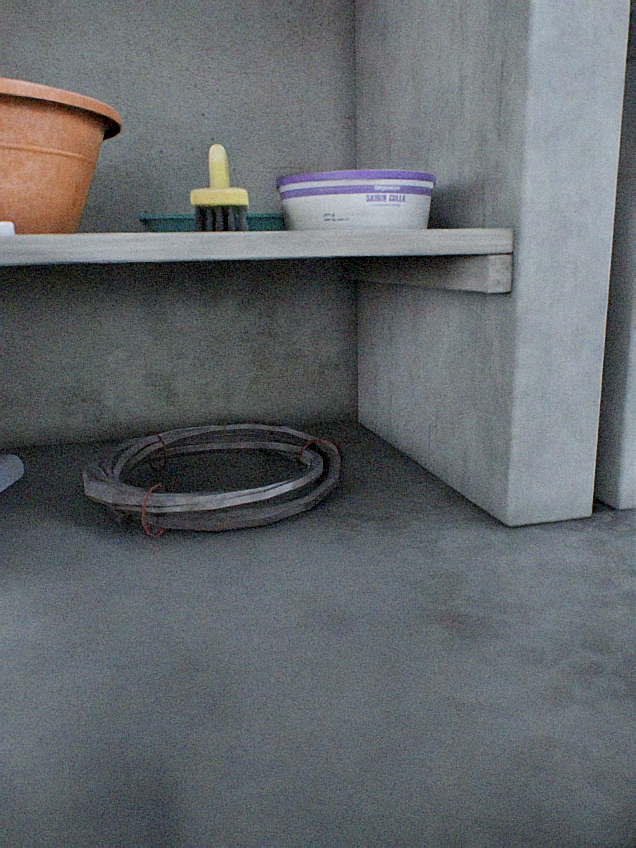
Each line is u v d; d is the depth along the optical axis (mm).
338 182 718
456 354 876
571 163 708
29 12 1039
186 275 1179
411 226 752
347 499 893
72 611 624
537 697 490
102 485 814
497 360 779
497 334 774
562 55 681
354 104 1187
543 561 704
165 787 415
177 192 1146
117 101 1094
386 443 1150
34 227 746
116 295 1158
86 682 519
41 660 549
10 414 1157
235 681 516
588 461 794
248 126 1152
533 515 791
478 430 835
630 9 747
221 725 468
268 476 992
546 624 585
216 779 420
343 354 1281
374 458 1068
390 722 468
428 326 951
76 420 1187
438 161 882
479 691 498
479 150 780
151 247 634
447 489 922
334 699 493
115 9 1066
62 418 1180
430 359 954
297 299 1237
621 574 672
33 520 844
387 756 436
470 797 402
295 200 753
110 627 595
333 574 685
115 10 1066
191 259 646
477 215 796
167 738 457
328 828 383
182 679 520
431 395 960
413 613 608
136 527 815
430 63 881
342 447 1132
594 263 740
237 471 1018
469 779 416
